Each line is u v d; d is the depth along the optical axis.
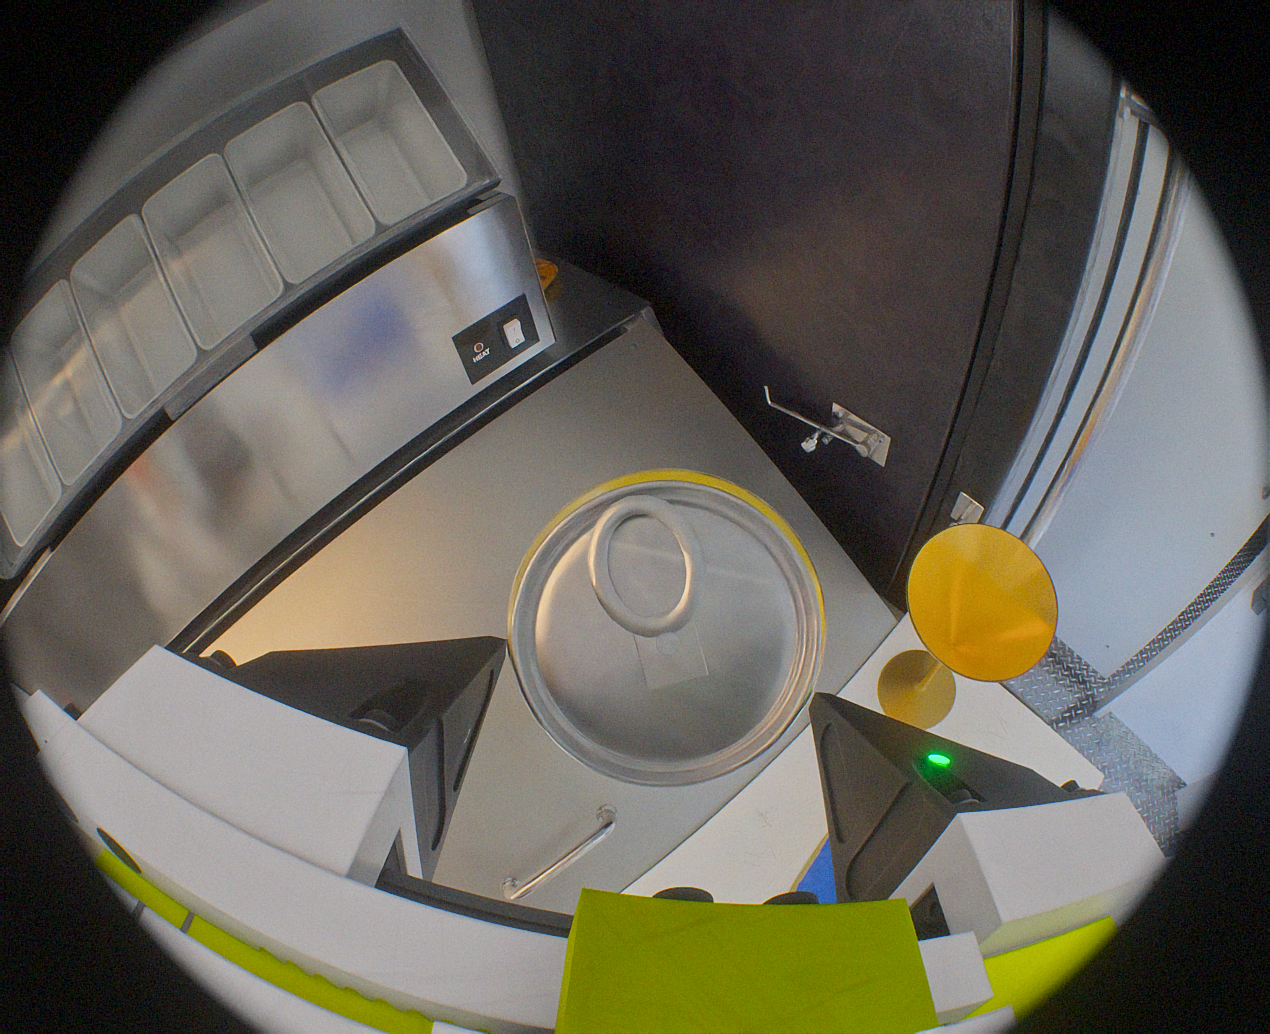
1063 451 0.993
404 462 0.460
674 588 0.104
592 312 0.544
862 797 0.089
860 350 0.408
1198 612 1.219
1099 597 1.075
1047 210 0.216
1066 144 0.180
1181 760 0.888
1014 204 0.237
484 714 0.110
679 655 0.101
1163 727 0.933
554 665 0.104
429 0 0.428
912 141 0.257
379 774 0.055
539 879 0.355
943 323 0.328
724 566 0.104
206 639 0.539
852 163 0.302
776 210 0.382
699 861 0.398
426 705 0.077
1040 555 1.201
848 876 0.084
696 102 0.360
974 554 0.353
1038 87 0.174
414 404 0.439
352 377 0.387
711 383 0.606
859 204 0.321
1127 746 1.079
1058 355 0.269
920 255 0.310
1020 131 0.203
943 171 0.255
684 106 0.372
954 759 0.086
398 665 0.091
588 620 0.104
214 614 0.395
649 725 0.101
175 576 0.350
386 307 0.375
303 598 0.413
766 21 0.263
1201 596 1.245
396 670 0.088
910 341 0.362
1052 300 0.248
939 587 0.359
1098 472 0.931
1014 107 0.191
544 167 0.574
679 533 0.103
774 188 0.368
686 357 0.612
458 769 0.094
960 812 0.064
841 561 0.502
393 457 0.467
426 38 0.461
